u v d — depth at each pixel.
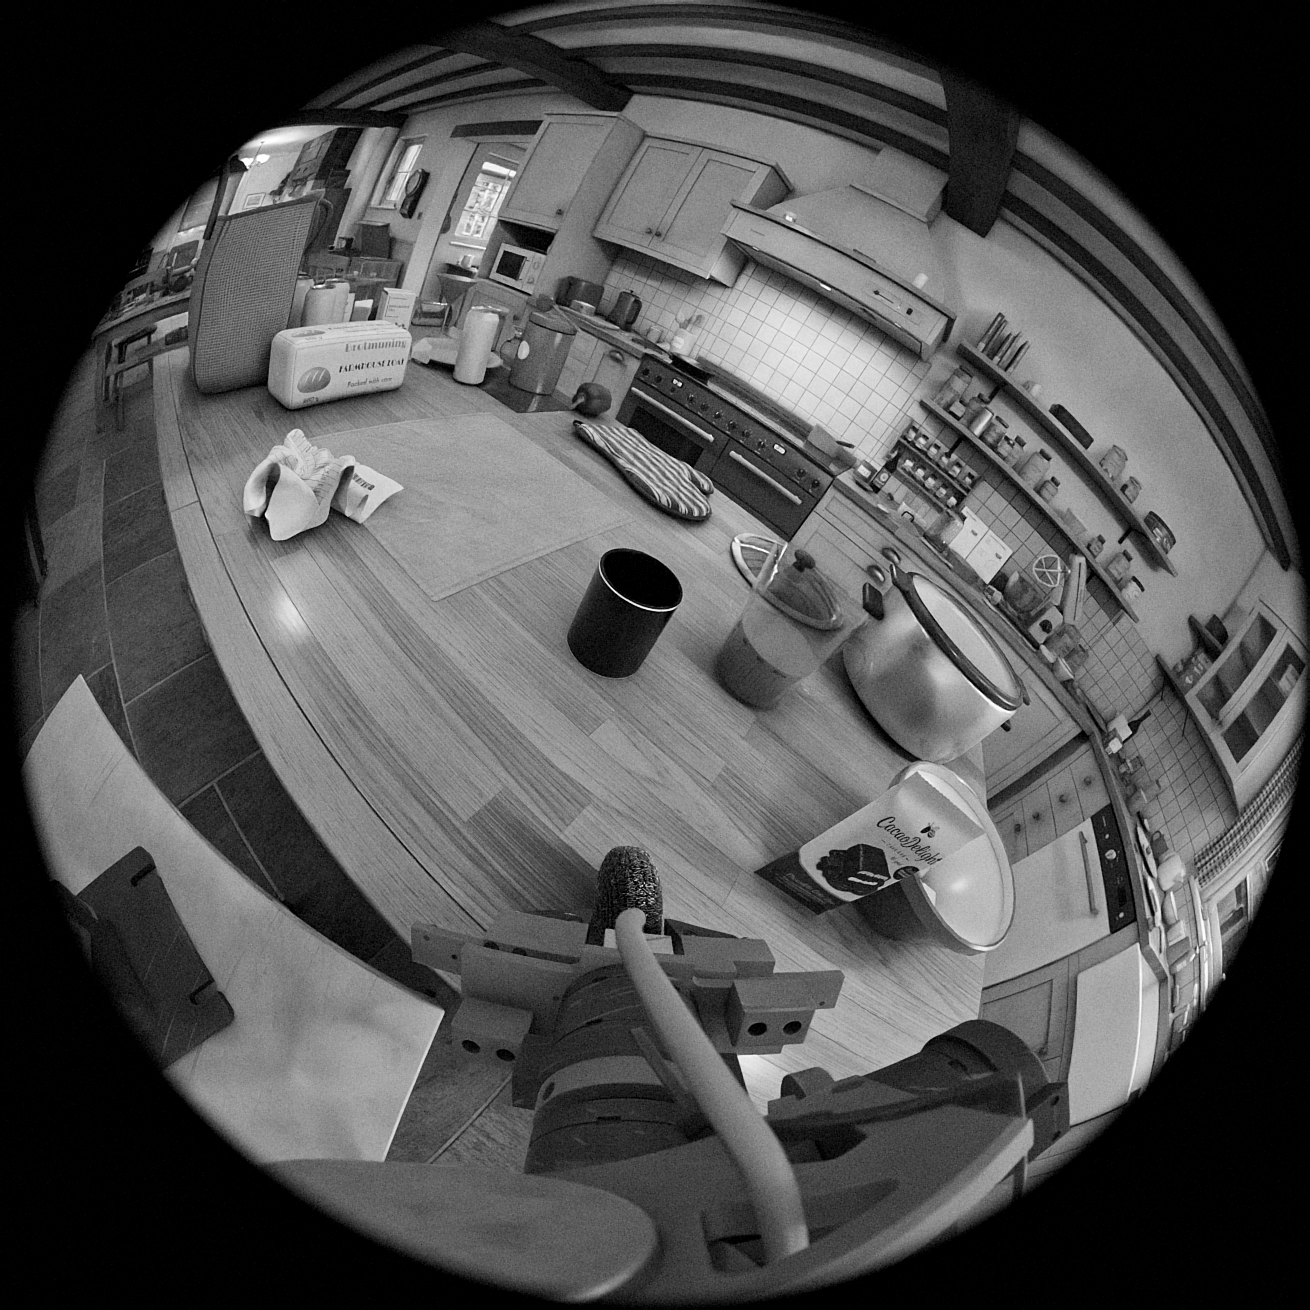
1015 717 1.749
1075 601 1.562
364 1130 0.121
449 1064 0.676
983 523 1.888
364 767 0.271
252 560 0.318
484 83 1.384
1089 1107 0.319
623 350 1.976
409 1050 0.175
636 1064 0.094
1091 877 1.051
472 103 1.801
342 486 0.404
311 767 0.250
